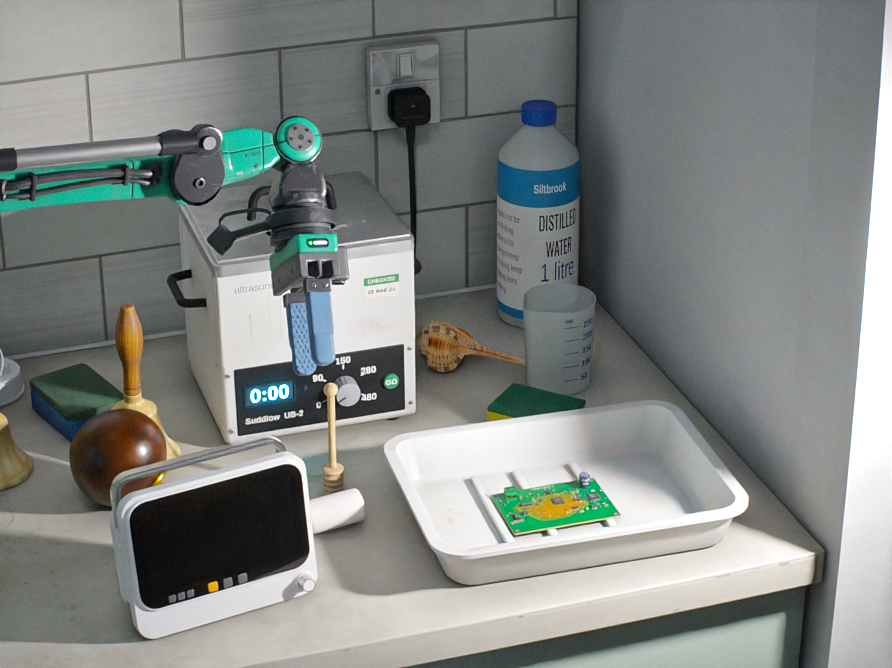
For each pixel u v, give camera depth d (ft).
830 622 5.919
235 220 6.418
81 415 6.455
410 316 6.417
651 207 6.792
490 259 7.447
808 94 5.581
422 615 5.610
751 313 6.157
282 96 6.936
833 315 5.637
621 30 6.807
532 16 7.095
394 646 5.531
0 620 5.588
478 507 6.100
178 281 7.098
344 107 7.020
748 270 6.133
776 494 6.166
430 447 6.217
